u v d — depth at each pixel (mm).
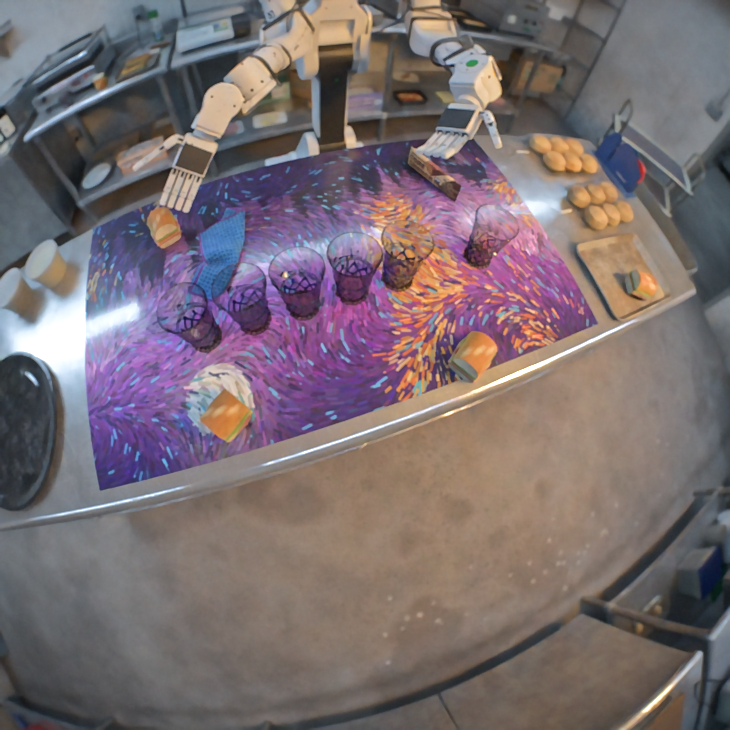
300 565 1257
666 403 1628
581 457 1490
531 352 684
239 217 729
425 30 662
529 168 909
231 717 912
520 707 669
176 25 1301
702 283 2060
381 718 850
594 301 748
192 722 858
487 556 1310
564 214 849
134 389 594
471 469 1449
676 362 1740
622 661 626
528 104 2659
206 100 526
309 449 588
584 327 716
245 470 566
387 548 1309
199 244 720
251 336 651
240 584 1200
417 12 641
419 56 2145
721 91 988
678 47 1093
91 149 1803
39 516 469
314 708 987
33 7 554
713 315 1843
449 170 859
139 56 1120
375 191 806
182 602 1131
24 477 490
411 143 892
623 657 642
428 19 639
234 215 732
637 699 414
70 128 1537
